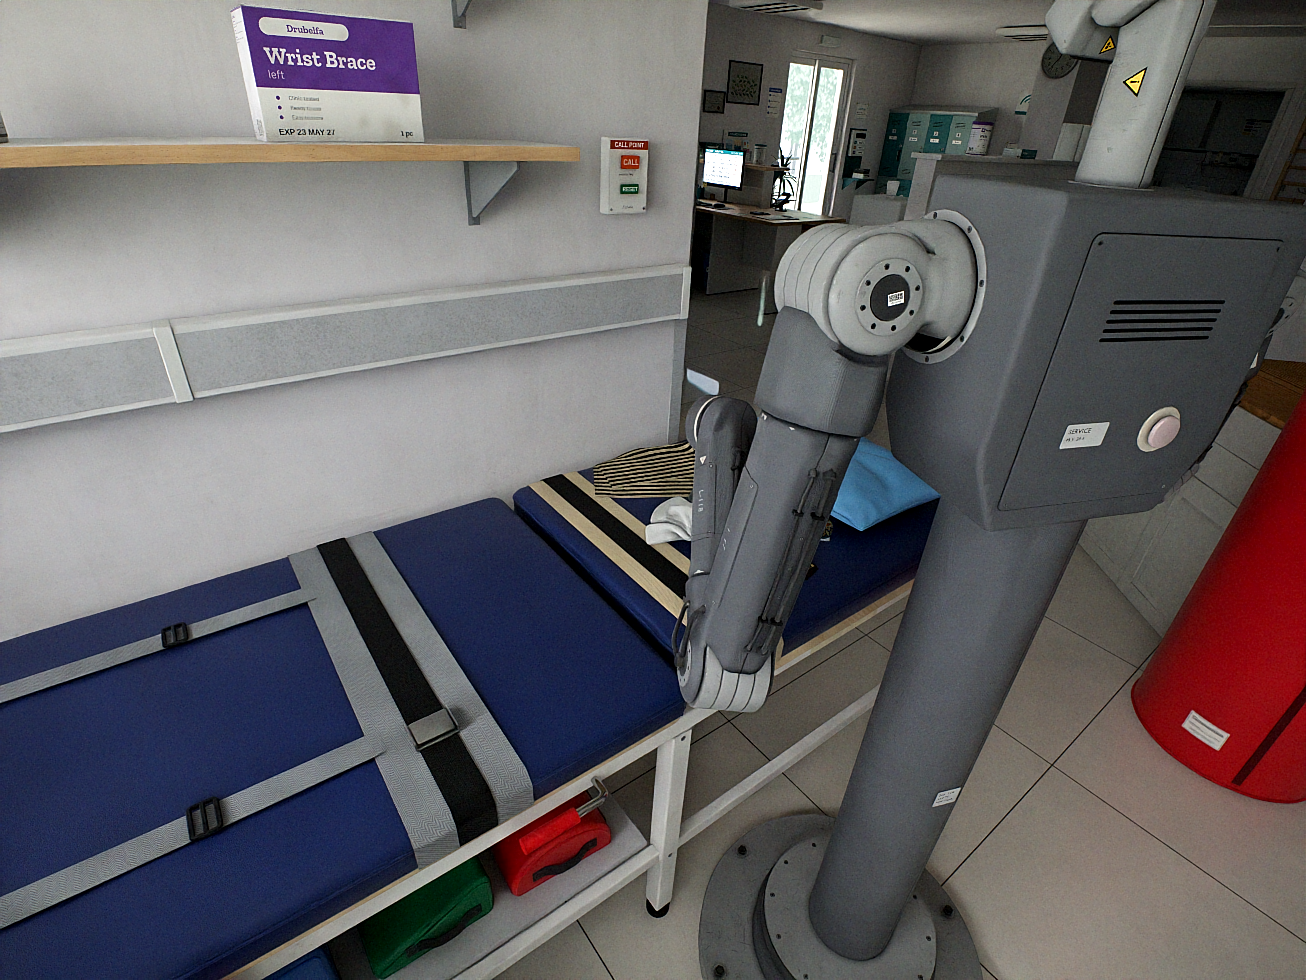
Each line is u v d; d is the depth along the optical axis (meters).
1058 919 1.315
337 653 0.951
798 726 1.732
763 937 1.178
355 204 1.051
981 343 0.554
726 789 1.557
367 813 0.739
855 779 0.978
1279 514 1.416
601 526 1.277
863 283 0.519
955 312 0.554
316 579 1.096
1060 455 0.592
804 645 1.115
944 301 0.547
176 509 1.083
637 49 1.221
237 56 0.880
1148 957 1.253
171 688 0.879
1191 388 0.594
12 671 0.886
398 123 0.869
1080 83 5.480
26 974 0.574
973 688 0.772
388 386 1.216
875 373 0.562
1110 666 1.977
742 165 5.828
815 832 1.420
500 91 1.109
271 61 0.755
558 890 1.098
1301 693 1.427
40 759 0.772
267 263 1.011
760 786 1.333
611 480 1.445
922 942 1.143
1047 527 0.653
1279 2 4.480
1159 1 0.497
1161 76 0.509
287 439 1.145
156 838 0.691
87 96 0.806
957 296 0.547
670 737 1.001
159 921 0.624
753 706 0.737
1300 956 1.255
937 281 0.540
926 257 0.533
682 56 1.283
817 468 0.602
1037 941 1.277
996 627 0.723
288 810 0.736
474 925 1.042
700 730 1.707
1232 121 8.619
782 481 0.612
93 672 0.895
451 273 1.195
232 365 0.986
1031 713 1.802
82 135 0.819
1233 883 1.387
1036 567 0.679
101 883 0.650
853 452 0.614
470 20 1.033
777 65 7.084
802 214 5.674
